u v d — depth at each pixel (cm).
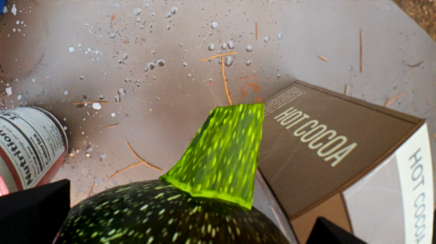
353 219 6.5
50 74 21.9
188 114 20.2
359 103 10.6
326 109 12.3
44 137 17.5
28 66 22.2
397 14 17.9
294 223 6.9
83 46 21.6
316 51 19.0
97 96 21.3
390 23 18.0
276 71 19.5
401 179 6.2
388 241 6.0
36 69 22.1
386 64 18.0
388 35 18.0
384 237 6.1
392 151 6.5
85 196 21.1
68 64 21.7
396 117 7.7
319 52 19.0
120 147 20.9
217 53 20.1
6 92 22.4
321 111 12.5
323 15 19.1
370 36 18.3
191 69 20.4
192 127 20.2
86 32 21.6
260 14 19.8
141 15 21.0
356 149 7.9
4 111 17.5
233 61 19.9
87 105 21.3
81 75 21.5
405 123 7.0
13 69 22.4
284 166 10.1
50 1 22.1
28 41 22.3
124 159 20.8
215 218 5.2
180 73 20.5
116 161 20.9
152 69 20.8
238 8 20.0
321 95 14.2
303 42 19.2
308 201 7.2
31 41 22.2
